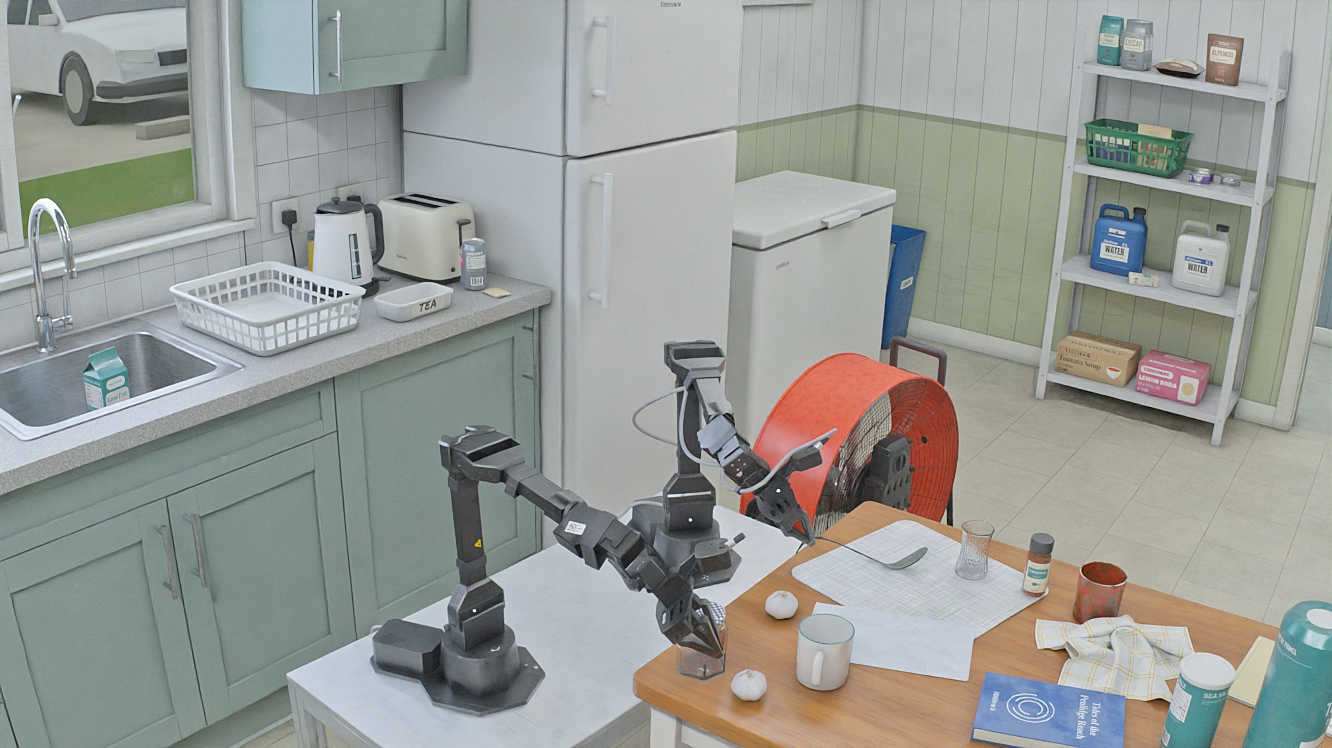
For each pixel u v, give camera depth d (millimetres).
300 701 1913
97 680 2167
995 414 4663
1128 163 4403
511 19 2889
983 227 5208
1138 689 1675
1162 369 4512
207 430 2281
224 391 2272
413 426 2772
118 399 2303
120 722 2229
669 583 1619
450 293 2787
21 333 2451
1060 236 4603
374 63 2728
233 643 2449
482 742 1784
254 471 2401
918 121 5272
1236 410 4639
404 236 2991
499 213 3081
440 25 2876
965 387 4939
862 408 2811
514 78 2932
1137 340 4881
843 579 2001
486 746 1775
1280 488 4016
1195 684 1472
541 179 2960
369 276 2881
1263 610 3222
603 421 3181
